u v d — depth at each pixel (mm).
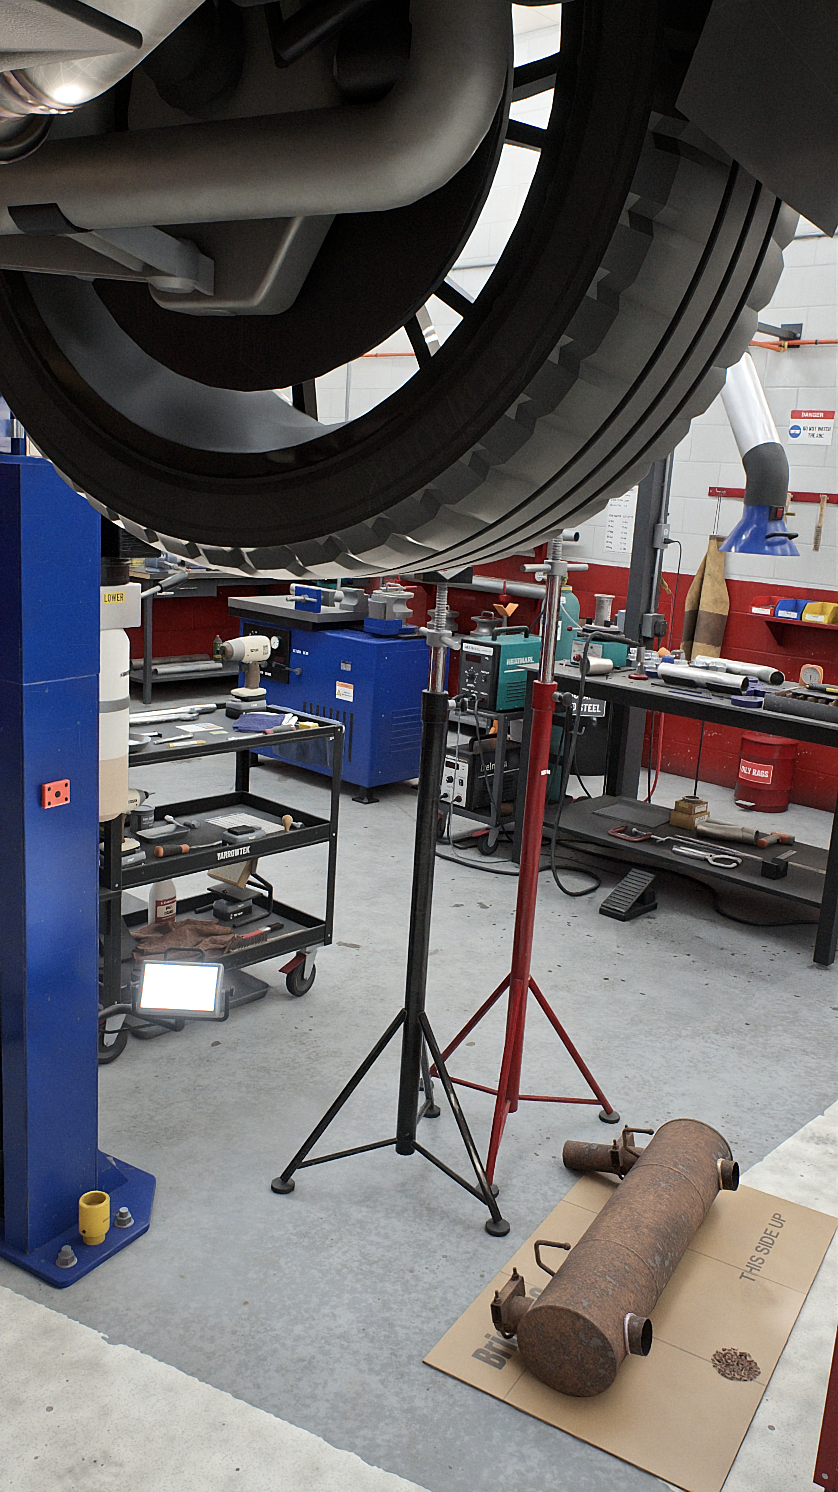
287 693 6275
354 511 829
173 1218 2613
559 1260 2546
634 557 5629
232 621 9195
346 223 820
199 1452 2001
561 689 4875
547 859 5298
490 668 5170
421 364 1013
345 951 4132
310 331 848
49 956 2343
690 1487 1988
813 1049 3621
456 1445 2049
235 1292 2392
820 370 6173
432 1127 3047
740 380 4525
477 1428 2089
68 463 961
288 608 6128
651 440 910
